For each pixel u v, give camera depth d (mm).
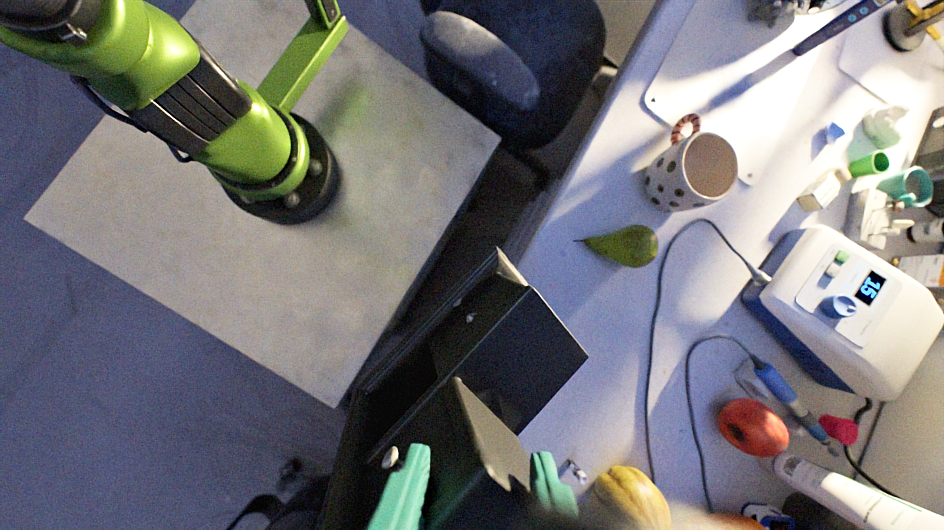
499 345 239
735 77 476
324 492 665
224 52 491
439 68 723
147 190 467
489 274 330
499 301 273
